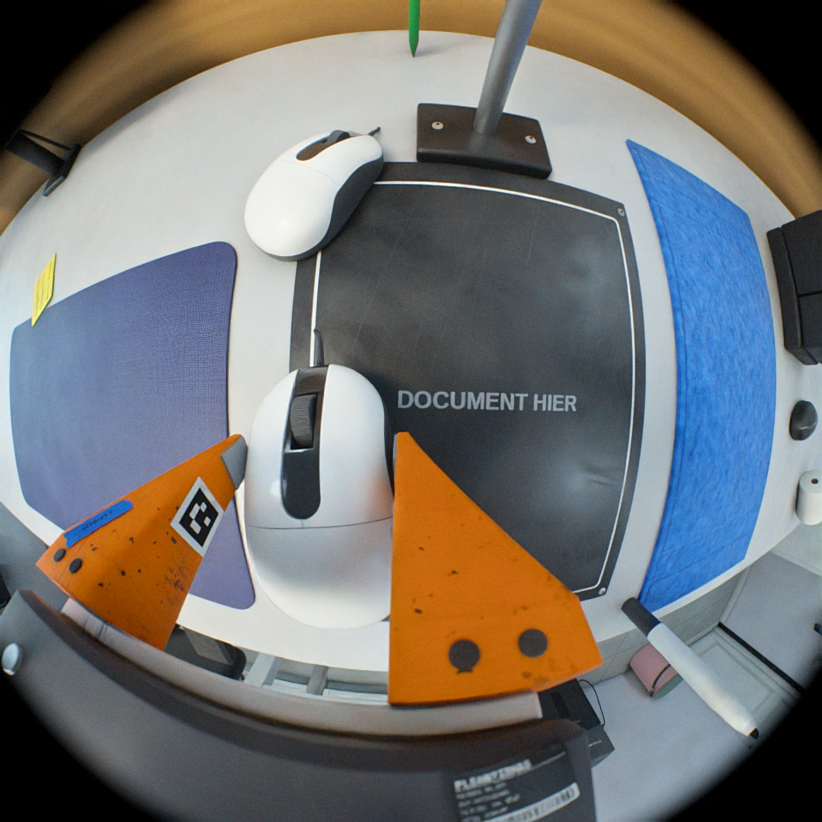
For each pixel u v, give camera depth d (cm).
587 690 102.5
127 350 15.0
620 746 54.1
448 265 15.0
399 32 12.8
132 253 14.6
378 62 13.4
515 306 15.2
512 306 15.2
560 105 13.9
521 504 16.0
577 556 16.4
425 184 14.5
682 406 15.5
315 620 7.5
